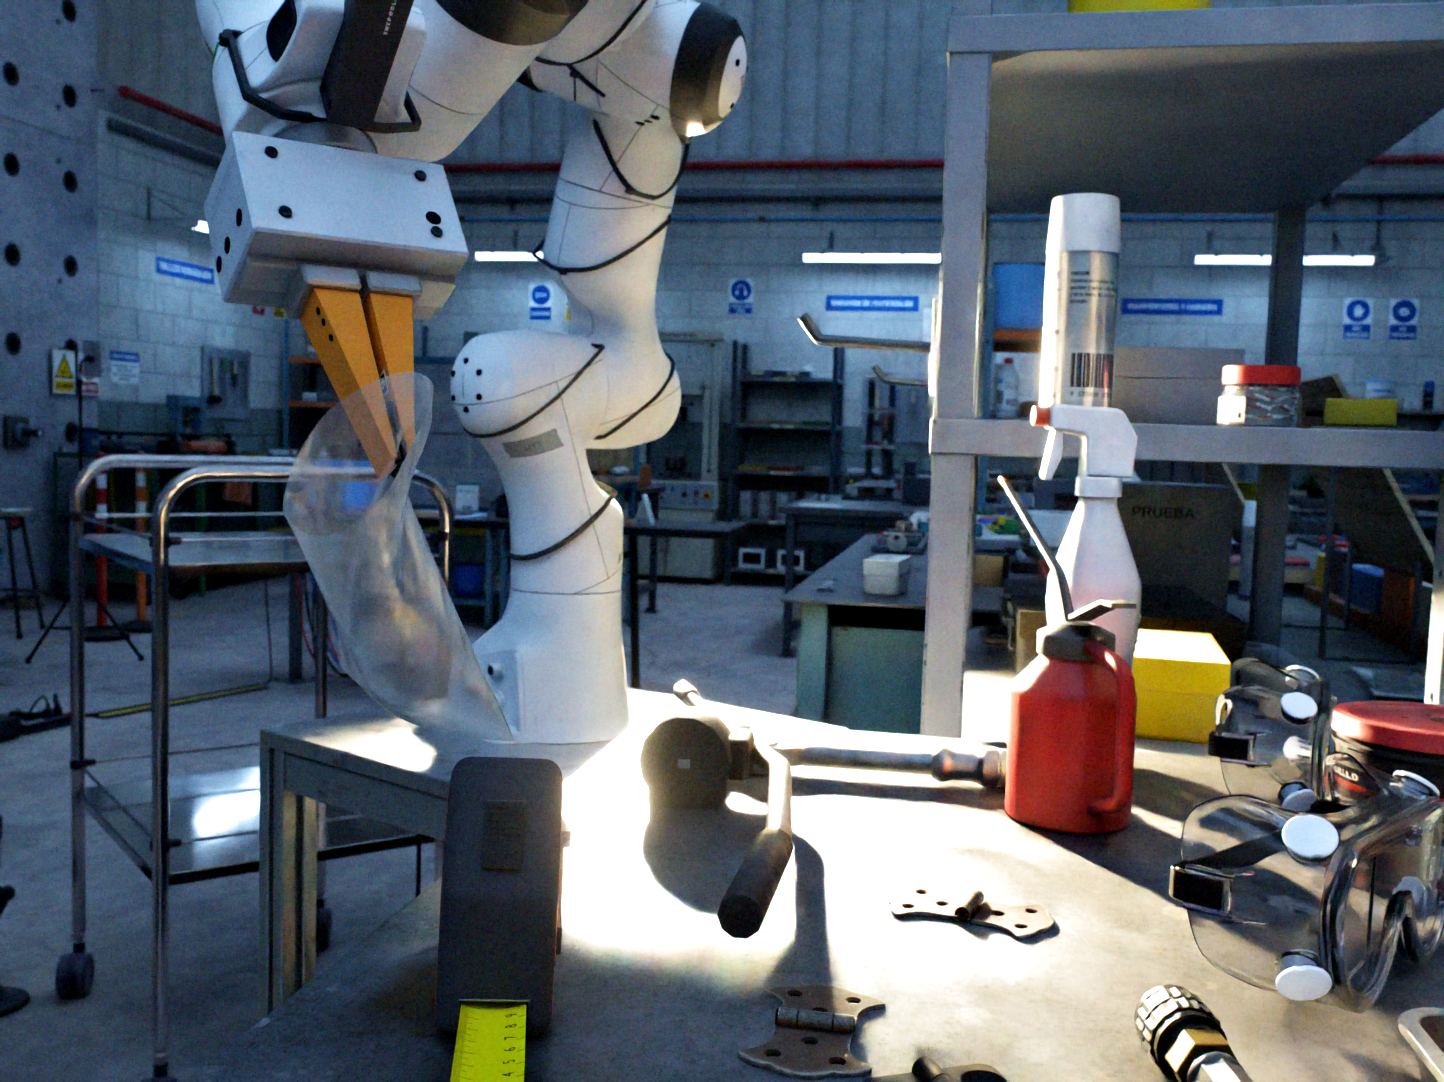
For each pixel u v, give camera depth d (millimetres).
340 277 650
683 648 7042
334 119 664
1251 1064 534
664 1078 508
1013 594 1665
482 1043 497
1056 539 3157
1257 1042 554
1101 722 837
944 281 1139
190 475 2080
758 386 10348
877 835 829
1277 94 1221
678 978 601
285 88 666
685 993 585
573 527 1284
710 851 787
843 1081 510
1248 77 1169
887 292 10112
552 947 532
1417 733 718
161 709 2081
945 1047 541
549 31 755
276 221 629
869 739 1095
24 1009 2526
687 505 10004
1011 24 1112
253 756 4489
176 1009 2546
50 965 2732
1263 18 1074
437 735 1304
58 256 8086
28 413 7893
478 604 7507
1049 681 850
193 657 6326
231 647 6639
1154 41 1091
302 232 635
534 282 10639
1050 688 846
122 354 8718
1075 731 837
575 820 841
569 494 1276
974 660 1637
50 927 2935
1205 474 3455
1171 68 1149
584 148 1223
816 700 2076
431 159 820
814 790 930
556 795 546
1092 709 836
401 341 656
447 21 737
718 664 6581
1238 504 3184
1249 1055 542
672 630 7677
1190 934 676
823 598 2055
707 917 679
